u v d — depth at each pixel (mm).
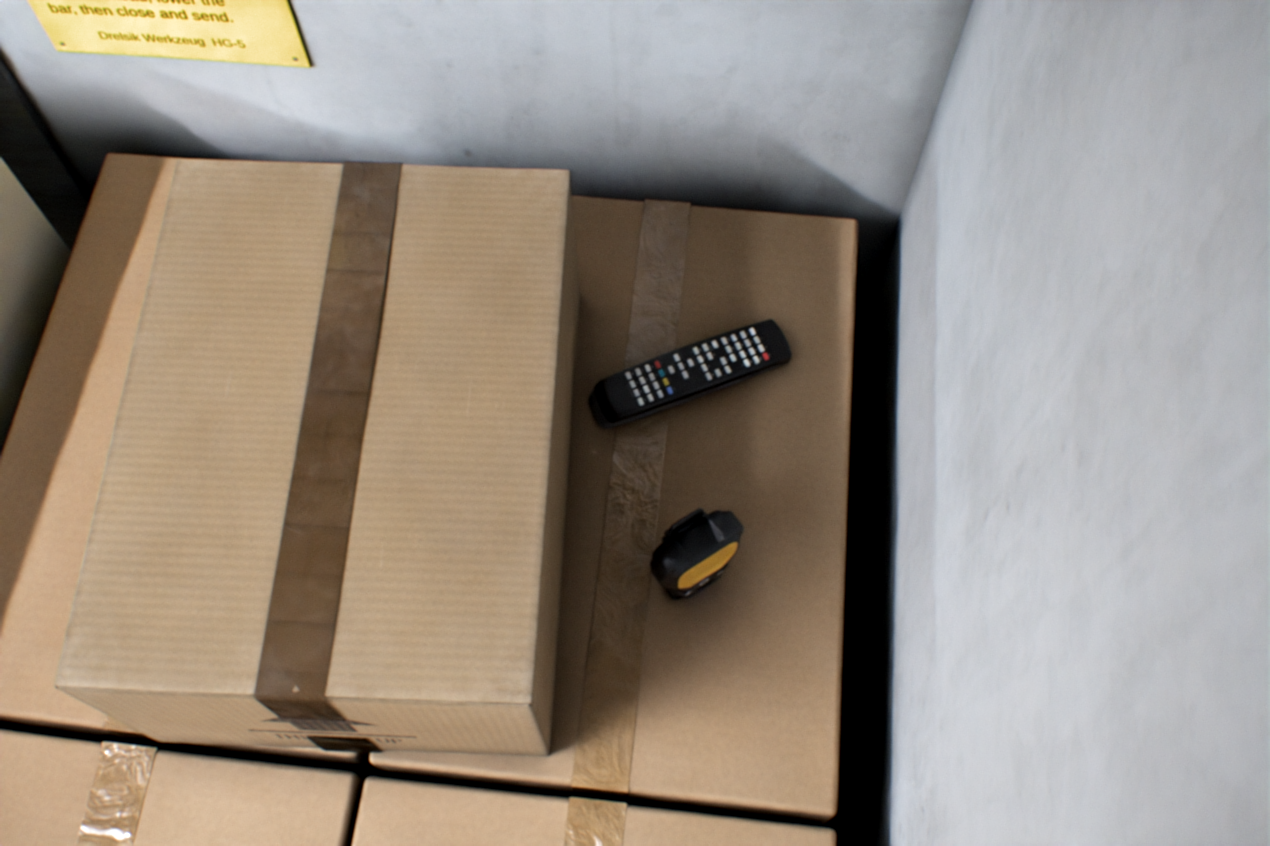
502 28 1092
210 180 999
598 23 1072
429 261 963
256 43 1140
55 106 1268
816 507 1085
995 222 846
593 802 982
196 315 945
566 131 1213
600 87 1148
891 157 1194
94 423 1130
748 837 969
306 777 994
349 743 966
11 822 981
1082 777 565
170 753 1004
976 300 881
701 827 973
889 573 1131
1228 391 448
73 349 1163
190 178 1000
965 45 1014
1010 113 833
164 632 841
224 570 859
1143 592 513
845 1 1017
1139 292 552
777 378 1140
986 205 879
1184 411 488
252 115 1248
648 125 1191
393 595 848
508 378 919
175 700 843
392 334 936
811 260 1194
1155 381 522
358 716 868
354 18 1101
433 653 831
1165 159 533
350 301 947
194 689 824
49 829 978
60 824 980
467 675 825
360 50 1140
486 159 1270
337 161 1304
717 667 1026
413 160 1287
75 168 1371
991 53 911
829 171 1225
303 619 841
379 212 982
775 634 1037
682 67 1111
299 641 835
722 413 1126
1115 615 543
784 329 1162
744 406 1128
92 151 1337
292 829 977
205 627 842
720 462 1105
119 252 1208
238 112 1246
